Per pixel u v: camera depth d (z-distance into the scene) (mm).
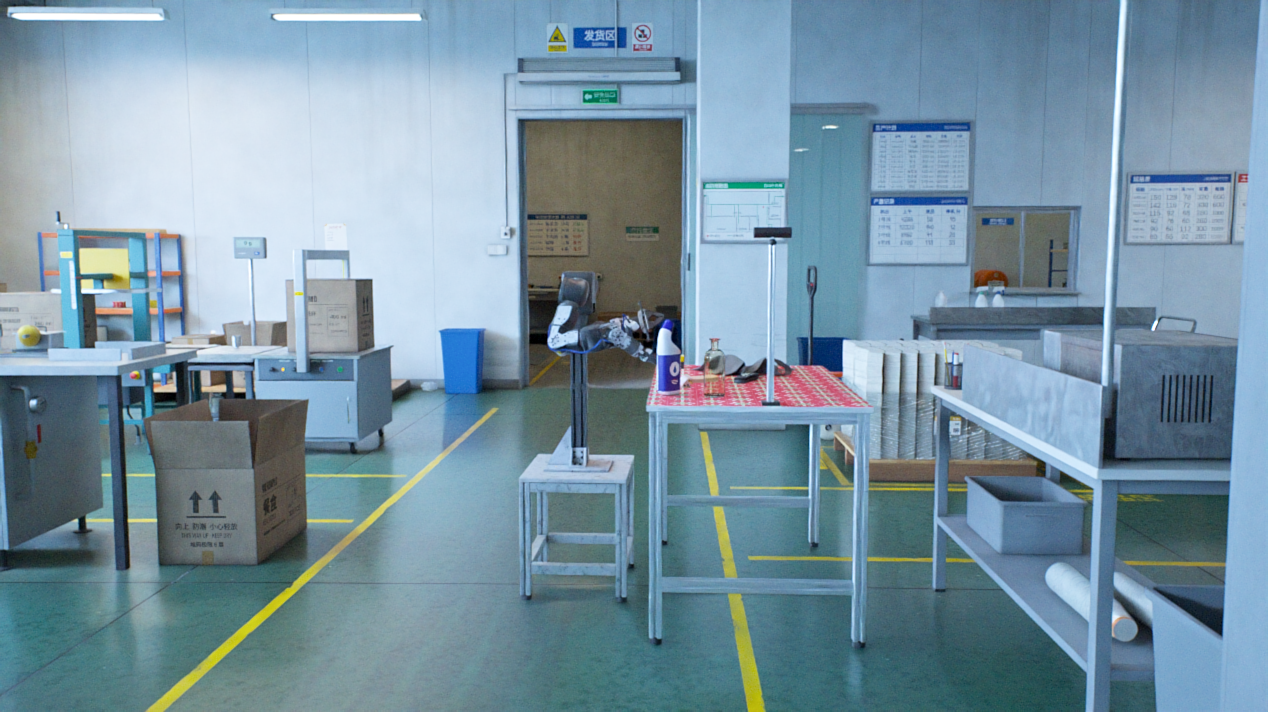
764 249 7315
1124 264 9409
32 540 4627
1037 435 2766
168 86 9521
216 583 4007
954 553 4393
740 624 3546
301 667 3192
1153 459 2498
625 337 3576
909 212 9414
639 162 14785
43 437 4364
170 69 9506
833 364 8014
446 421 7839
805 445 6851
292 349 6630
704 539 4598
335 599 3813
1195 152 9293
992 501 3451
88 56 9518
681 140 14735
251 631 3496
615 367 11554
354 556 4351
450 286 9622
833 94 9340
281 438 4461
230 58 9478
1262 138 1733
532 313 15049
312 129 9518
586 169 14818
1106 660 2447
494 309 9631
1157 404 2438
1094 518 2443
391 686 3049
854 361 6218
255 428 4773
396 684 3063
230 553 4233
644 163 14784
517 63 9208
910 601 3787
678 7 9307
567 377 10621
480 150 9489
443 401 8901
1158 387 2434
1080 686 3058
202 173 9591
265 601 3797
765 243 7311
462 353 9321
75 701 2969
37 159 9626
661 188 14811
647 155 14771
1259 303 1738
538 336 15077
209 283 9691
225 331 8902
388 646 3357
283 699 2966
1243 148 9277
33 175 9642
